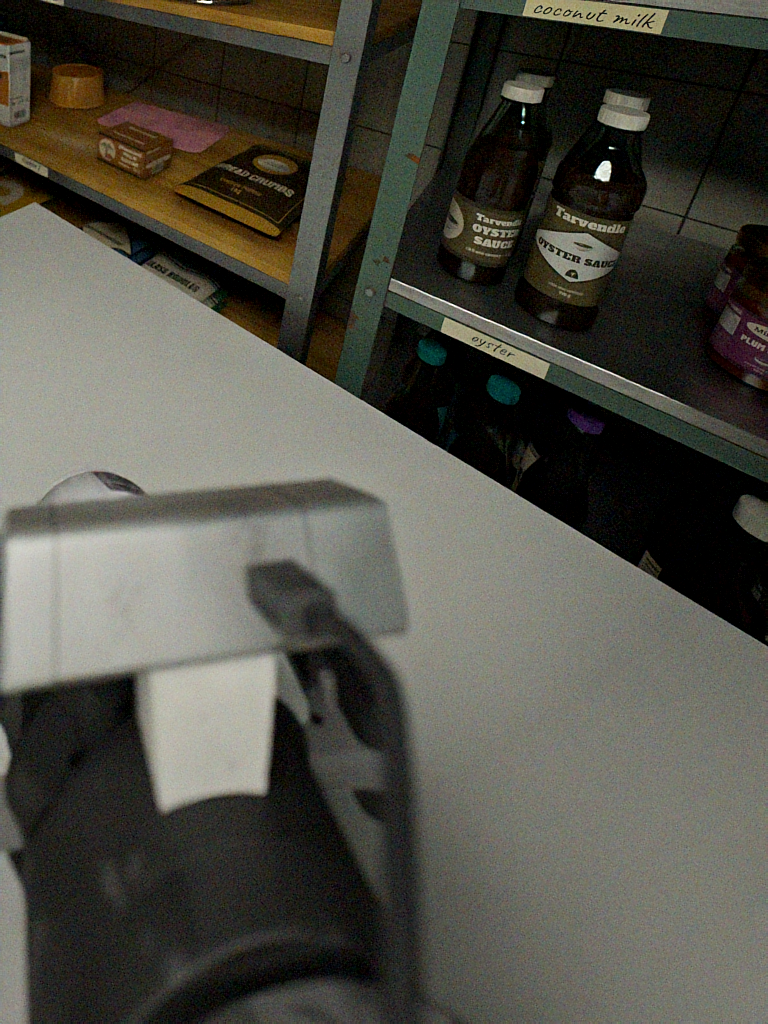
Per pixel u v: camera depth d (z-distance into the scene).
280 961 0.093
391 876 0.065
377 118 1.106
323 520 0.128
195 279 1.152
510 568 0.514
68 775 0.143
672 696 0.434
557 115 0.914
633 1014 0.306
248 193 0.910
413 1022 0.056
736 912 0.340
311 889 0.102
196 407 0.663
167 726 0.114
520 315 0.639
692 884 0.349
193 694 0.116
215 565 0.121
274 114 1.253
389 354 1.111
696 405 0.530
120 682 0.160
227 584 0.120
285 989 0.084
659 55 0.820
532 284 0.635
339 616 0.097
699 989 0.314
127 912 0.101
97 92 1.391
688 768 0.397
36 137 1.196
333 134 0.700
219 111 1.349
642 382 0.554
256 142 1.229
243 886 0.100
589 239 0.584
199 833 0.109
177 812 0.113
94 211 1.606
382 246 0.688
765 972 0.320
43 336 0.758
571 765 0.396
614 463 0.909
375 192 1.034
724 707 0.429
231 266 0.853
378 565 0.126
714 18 0.466
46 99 1.425
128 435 0.624
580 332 0.617
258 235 0.878
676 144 0.827
